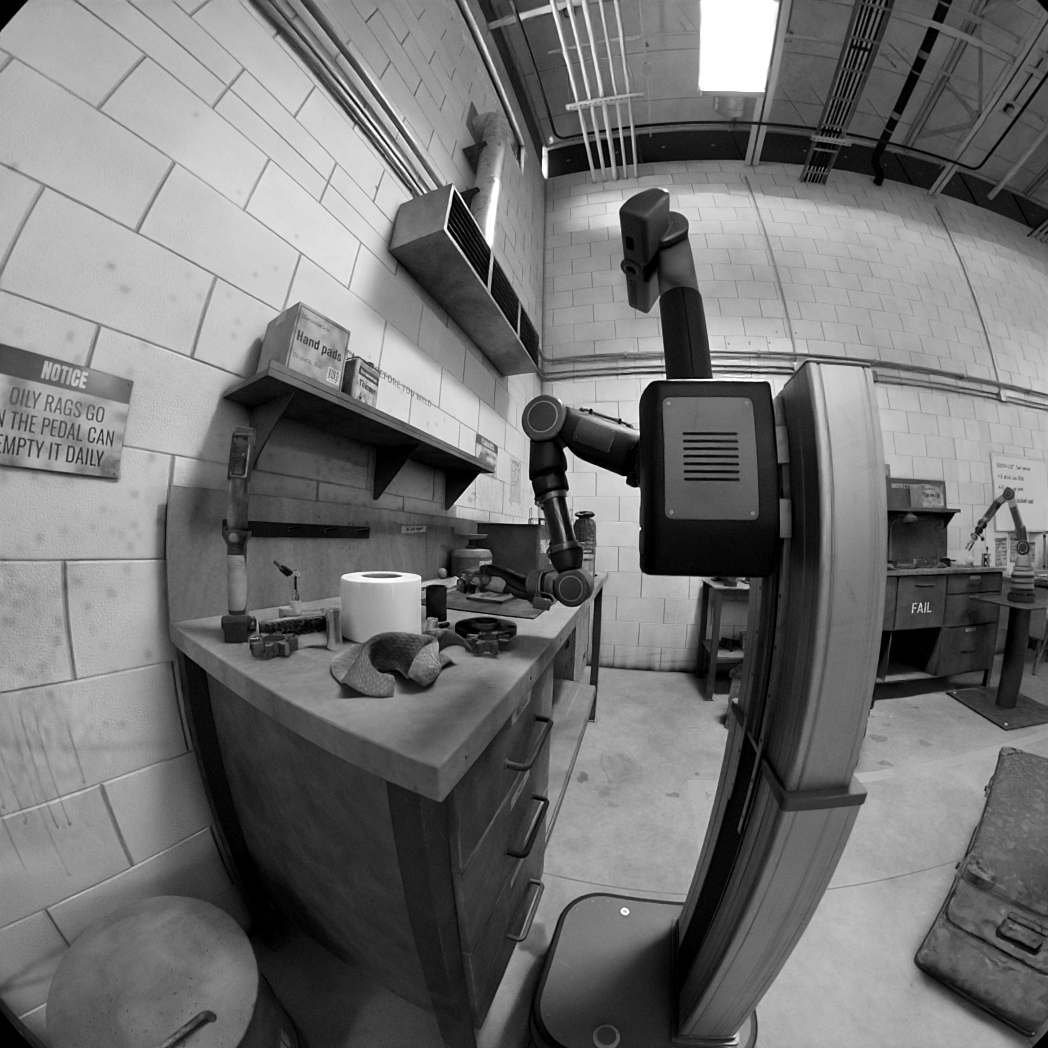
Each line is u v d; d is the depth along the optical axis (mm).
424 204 990
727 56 963
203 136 330
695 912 385
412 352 1244
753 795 318
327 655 456
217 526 552
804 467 298
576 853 917
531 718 562
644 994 315
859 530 250
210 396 538
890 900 403
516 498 2455
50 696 214
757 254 2458
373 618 530
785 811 239
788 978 338
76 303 236
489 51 1495
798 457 311
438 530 1423
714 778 1251
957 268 1653
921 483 1937
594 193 2986
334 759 354
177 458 481
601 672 2671
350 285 890
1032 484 1405
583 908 536
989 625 1213
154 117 215
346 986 374
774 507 309
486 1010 308
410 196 1082
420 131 1040
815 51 1200
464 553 1415
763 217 2421
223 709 455
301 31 370
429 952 255
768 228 2410
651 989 322
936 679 1544
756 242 2457
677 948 394
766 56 883
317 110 568
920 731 1098
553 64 2094
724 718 1781
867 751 1127
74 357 257
